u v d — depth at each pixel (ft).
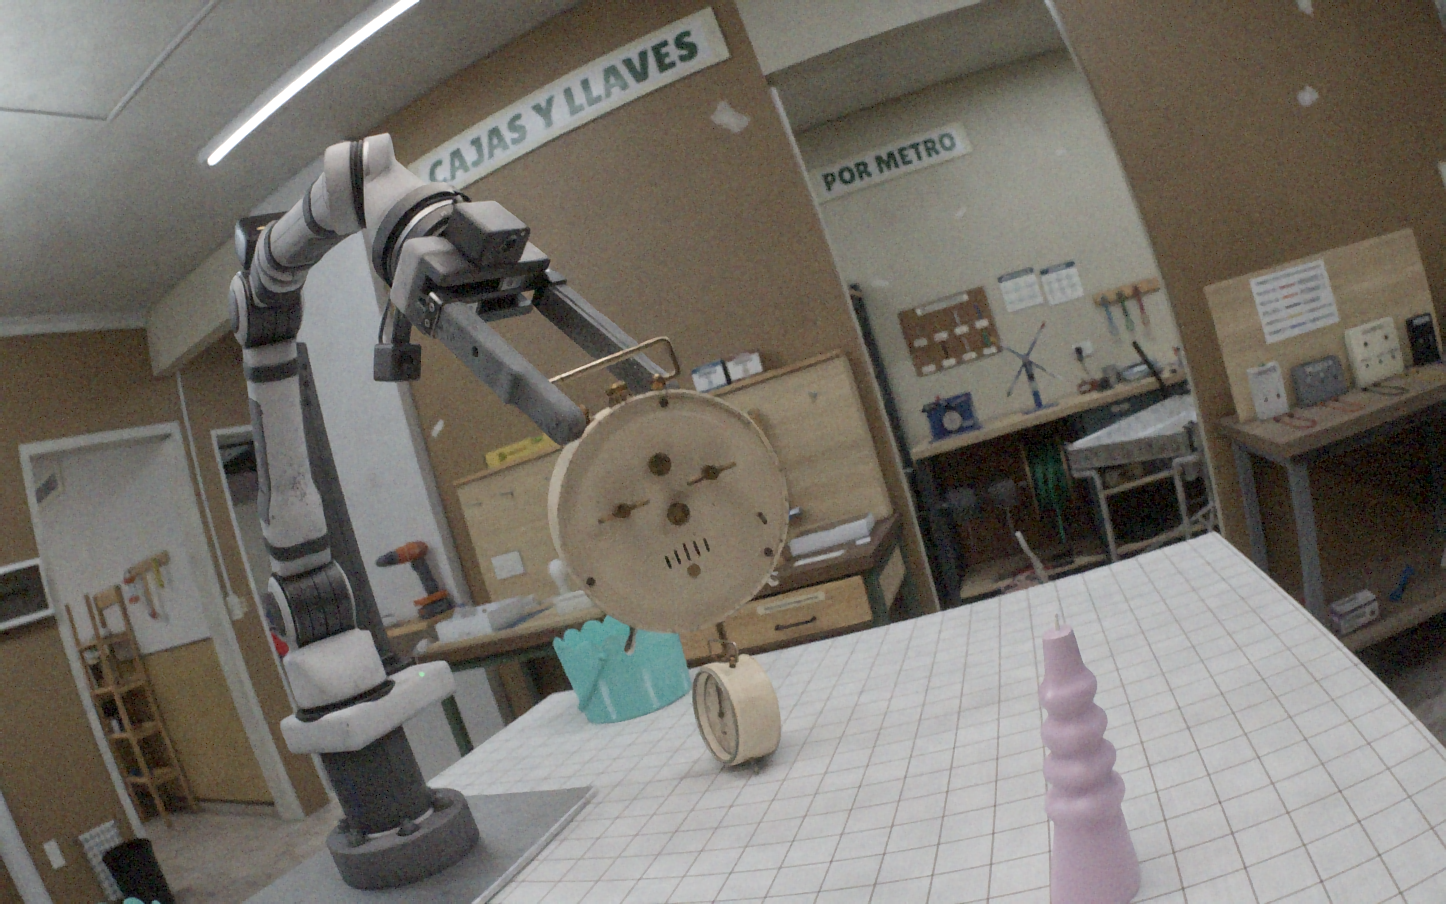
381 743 2.466
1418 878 0.820
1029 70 13.064
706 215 7.950
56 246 7.742
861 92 13.376
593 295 8.479
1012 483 12.772
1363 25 5.115
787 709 3.233
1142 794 1.647
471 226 1.354
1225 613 2.436
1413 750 1.158
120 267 9.396
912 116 13.984
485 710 9.437
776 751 2.819
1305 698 1.648
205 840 11.564
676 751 3.128
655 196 8.103
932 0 6.847
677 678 3.854
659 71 7.856
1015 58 12.998
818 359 7.402
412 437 9.298
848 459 7.470
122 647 13.706
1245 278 5.674
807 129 14.696
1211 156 6.148
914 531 7.741
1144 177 6.437
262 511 2.382
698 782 2.743
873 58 11.912
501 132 8.570
